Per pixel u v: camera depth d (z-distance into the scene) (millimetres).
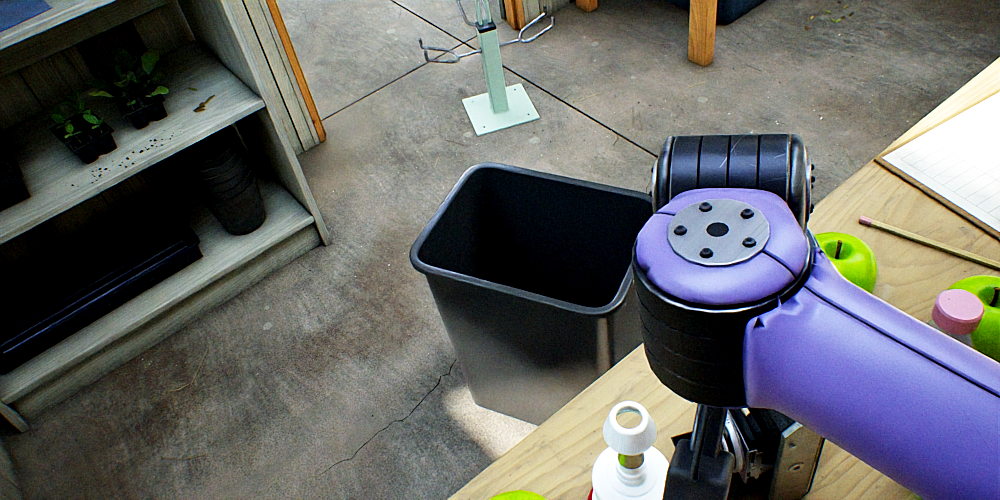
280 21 2234
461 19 2946
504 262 1749
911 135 919
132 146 1782
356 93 2700
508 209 1629
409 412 1786
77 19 1873
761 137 264
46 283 2062
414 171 2371
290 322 2021
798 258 212
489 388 1673
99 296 2003
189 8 1941
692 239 220
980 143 889
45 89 1937
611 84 2541
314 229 2165
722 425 328
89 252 2120
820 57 2493
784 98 2377
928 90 2314
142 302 1972
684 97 2444
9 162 1735
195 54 2030
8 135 1883
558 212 1571
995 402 184
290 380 1893
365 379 1866
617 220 1515
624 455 536
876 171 887
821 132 2250
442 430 1743
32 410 1900
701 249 217
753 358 209
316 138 2511
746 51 2567
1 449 1824
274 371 1918
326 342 1959
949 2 2603
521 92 2566
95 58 1974
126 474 1773
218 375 1933
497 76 2411
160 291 1991
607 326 1333
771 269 209
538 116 2466
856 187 874
